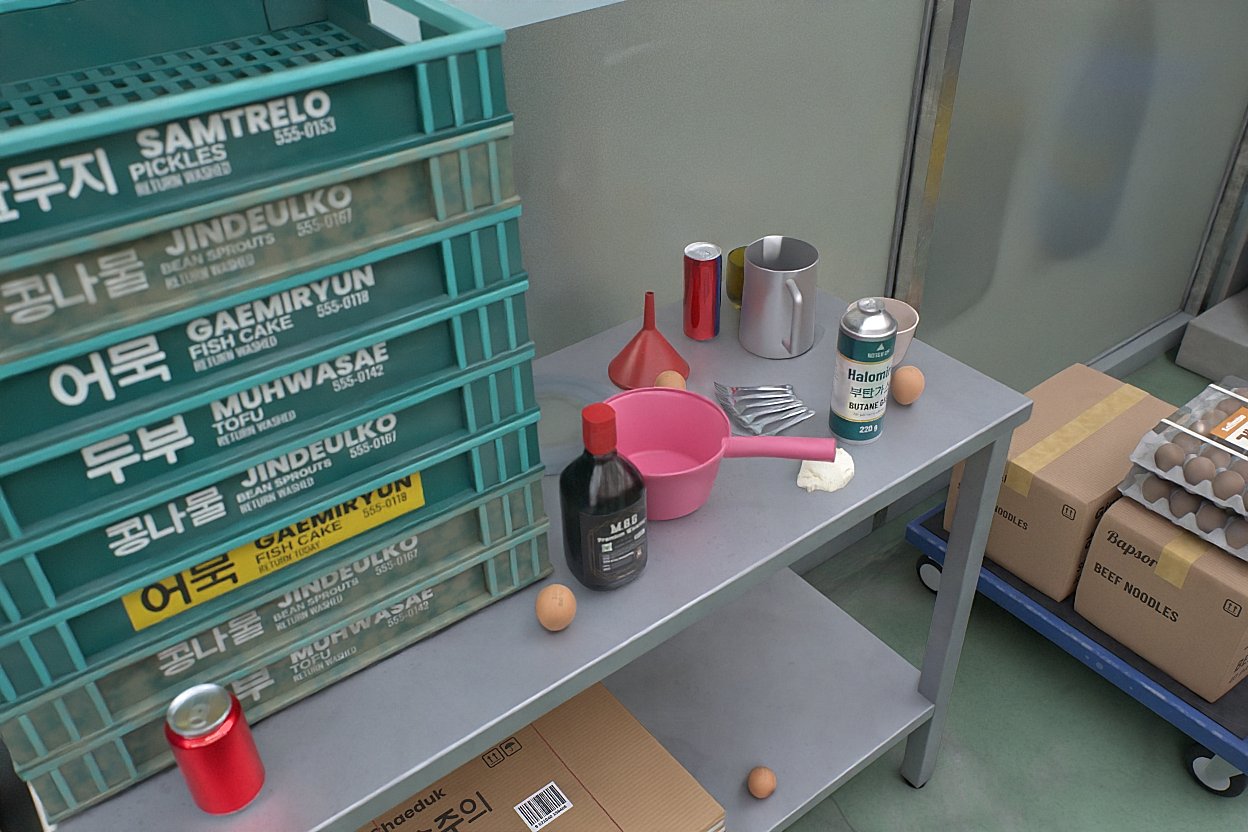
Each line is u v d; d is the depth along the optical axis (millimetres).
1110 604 2032
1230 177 2947
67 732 957
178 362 859
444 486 1090
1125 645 2042
